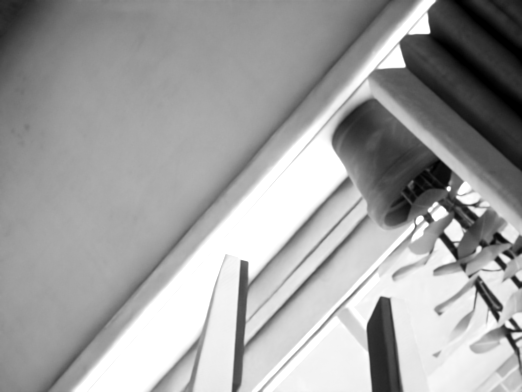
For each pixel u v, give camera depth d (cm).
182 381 126.8
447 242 101.9
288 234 119.5
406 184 100.2
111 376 116.5
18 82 124.5
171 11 114.8
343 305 120.3
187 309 116.4
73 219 118.7
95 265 116.7
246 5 110.3
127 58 117.1
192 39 113.2
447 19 87.6
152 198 113.8
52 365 118.3
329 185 116.6
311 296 121.2
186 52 113.4
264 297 122.5
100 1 119.7
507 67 85.3
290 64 107.1
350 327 119.7
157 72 115.0
